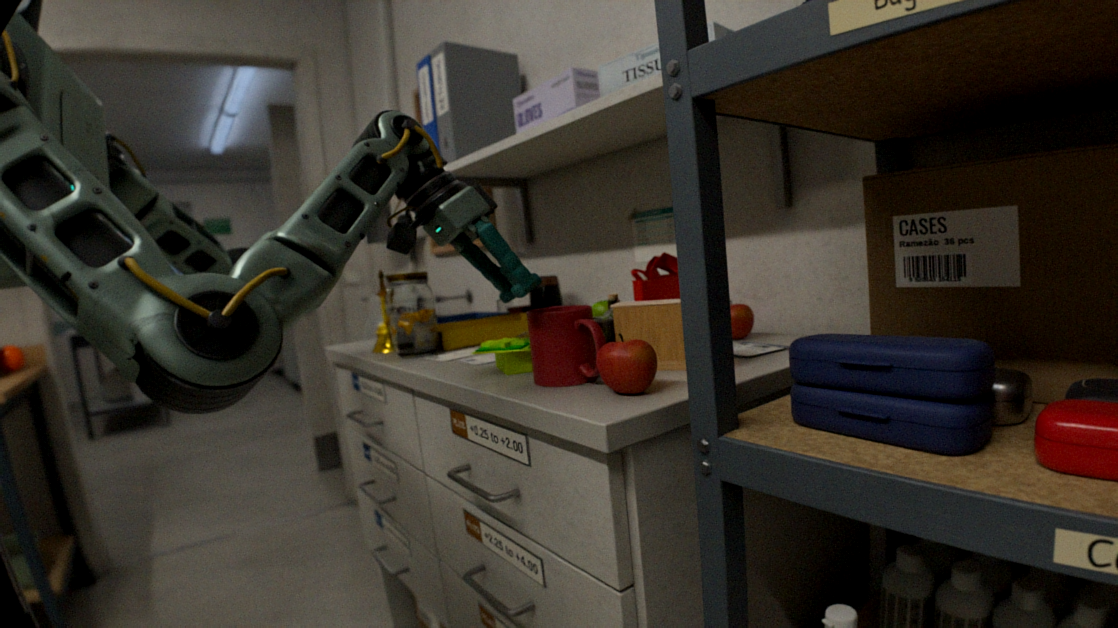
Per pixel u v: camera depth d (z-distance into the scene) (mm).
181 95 3878
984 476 360
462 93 1277
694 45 469
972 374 390
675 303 699
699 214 480
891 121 616
